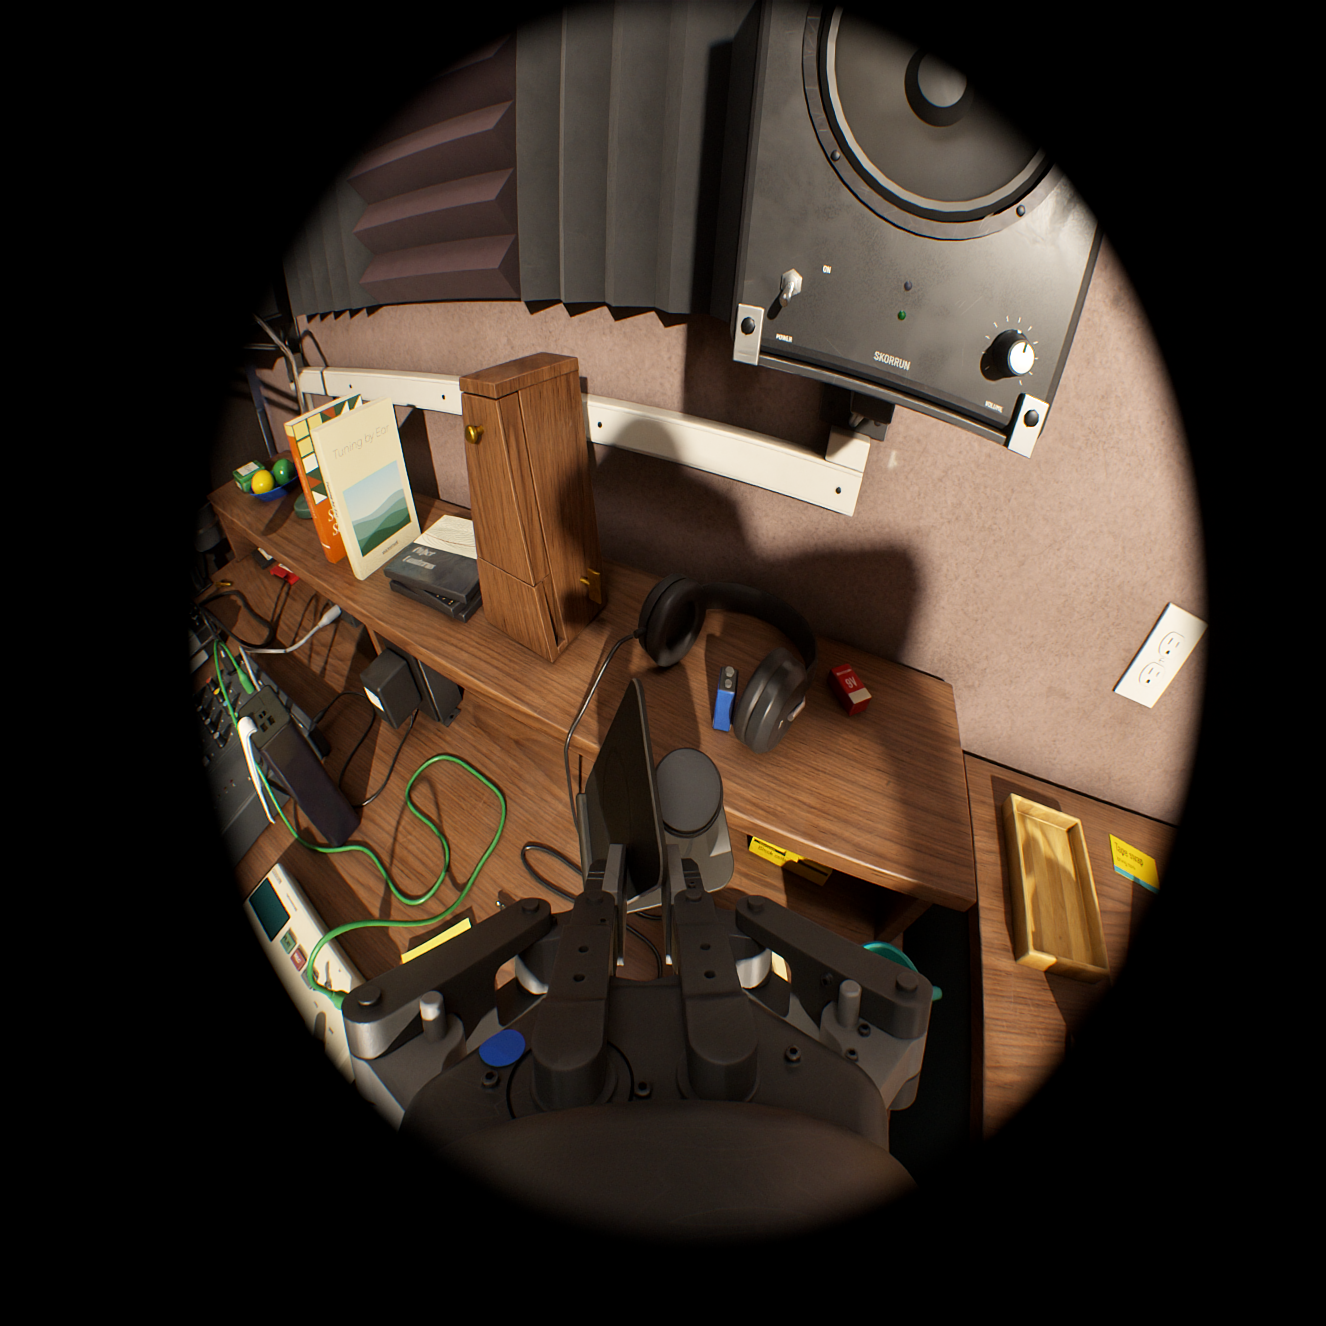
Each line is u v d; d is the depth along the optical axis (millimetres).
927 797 348
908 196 122
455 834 419
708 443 416
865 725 402
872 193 125
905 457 375
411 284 426
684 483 479
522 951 95
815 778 357
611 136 298
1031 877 369
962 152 114
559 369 337
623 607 488
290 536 523
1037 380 133
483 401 293
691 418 425
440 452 597
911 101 114
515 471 321
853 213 132
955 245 124
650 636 389
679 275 334
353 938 319
